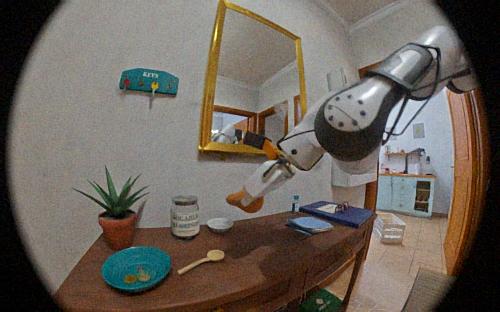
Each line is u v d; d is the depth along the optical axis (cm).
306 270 34.0
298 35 82.8
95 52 33.5
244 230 48.1
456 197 80.0
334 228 47.1
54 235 25.8
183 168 50.2
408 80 12.8
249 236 43.8
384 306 57.0
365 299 69.0
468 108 50.5
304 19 88.6
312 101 84.2
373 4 86.8
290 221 53.0
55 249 25.1
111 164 38.5
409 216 200.8
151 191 44.7
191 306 17.5
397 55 14.6
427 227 143.2
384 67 15.3
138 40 41.0
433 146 189.2
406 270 82.2
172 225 37.9
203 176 53.5
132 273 20.2
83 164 33.7
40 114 24.8
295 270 28.2
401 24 79.0
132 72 40.1
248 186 26.5
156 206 45.2
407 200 208.3
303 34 85.6
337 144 16.9
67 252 27.4
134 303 14.4
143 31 41.5
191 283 22.1
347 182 81.1
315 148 27.9
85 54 31.7
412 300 19.5
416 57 12.6
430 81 13.4
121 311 12.3
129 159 41.5
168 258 25.0
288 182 72.9
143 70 41.9
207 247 35.8
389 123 277.1
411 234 139.8
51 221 25.9
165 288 19.5
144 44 42.3
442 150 172.4
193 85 52.0
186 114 50.9
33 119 23.4
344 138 15.9
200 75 53.2
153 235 37.5
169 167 47.9
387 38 95.2
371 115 14.1
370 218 52.0
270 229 49.3
